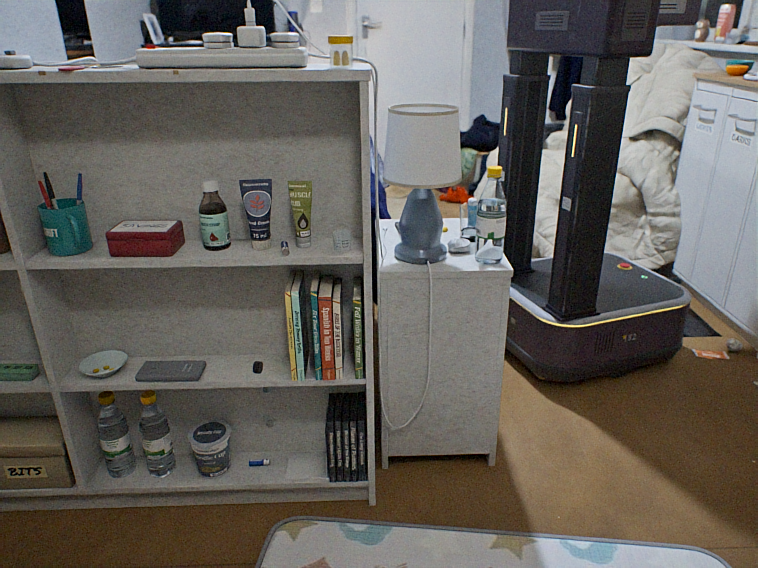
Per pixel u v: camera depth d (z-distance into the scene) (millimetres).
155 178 1196
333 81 1134
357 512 1398
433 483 1484
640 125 2598
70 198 1195
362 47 4272
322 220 1245
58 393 1259
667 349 1911
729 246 2170
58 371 1258
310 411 1439
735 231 2133
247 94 1138
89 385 1257
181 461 1451
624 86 1507
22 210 1138
